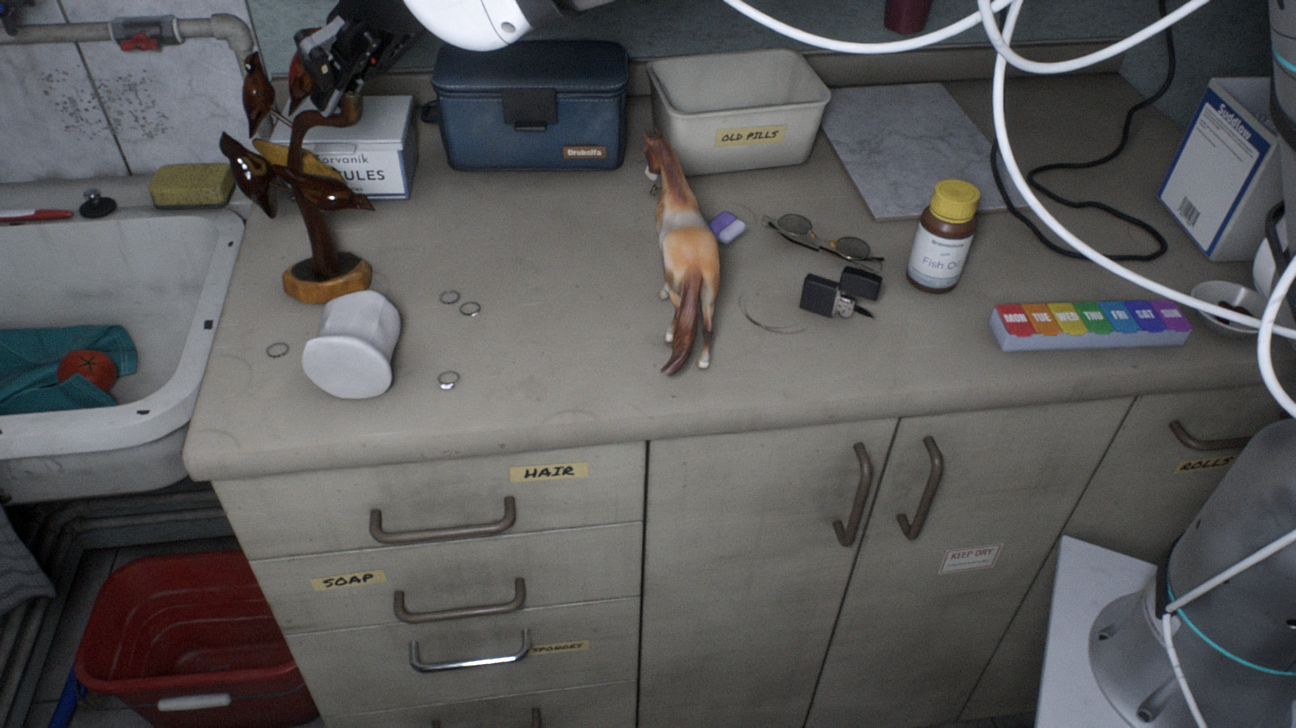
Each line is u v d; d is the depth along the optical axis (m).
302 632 1.023
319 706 1.137
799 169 1.130
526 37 1.191
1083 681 0.791
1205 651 0.693
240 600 1.540
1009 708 1.431
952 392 0.867
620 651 1.147
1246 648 0.666
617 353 0.888
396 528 0.920
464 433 0.815
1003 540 1.093
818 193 1.093
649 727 1.303
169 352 1.235
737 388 0.857
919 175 1.113
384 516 0.905
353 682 1.109
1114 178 1.131
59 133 1.183
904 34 1.262
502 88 1.027
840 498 0.990
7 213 1.146
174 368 1.213
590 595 1.051
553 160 1.100
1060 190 1.109
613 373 0.868
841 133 1.181
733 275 0.978
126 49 1.064
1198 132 1.022
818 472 0.953
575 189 1.089
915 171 1.120
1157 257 1.017
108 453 0.983
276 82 1.171
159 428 0.937
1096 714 0.770
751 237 1.027
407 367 0.868
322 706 1.138
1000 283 0.978
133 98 1.166
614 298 0.947
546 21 0.496
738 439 0.899
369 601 0.999
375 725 1.189
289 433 0.806
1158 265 1.006
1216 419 0.986
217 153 1.232
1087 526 1.098
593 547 0.988
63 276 1.195
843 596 1.142
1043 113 1.244
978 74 1.302
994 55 1.285
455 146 1.083
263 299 0.934
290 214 1.040
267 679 1.337
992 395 0.876
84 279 1.202
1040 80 1.313
